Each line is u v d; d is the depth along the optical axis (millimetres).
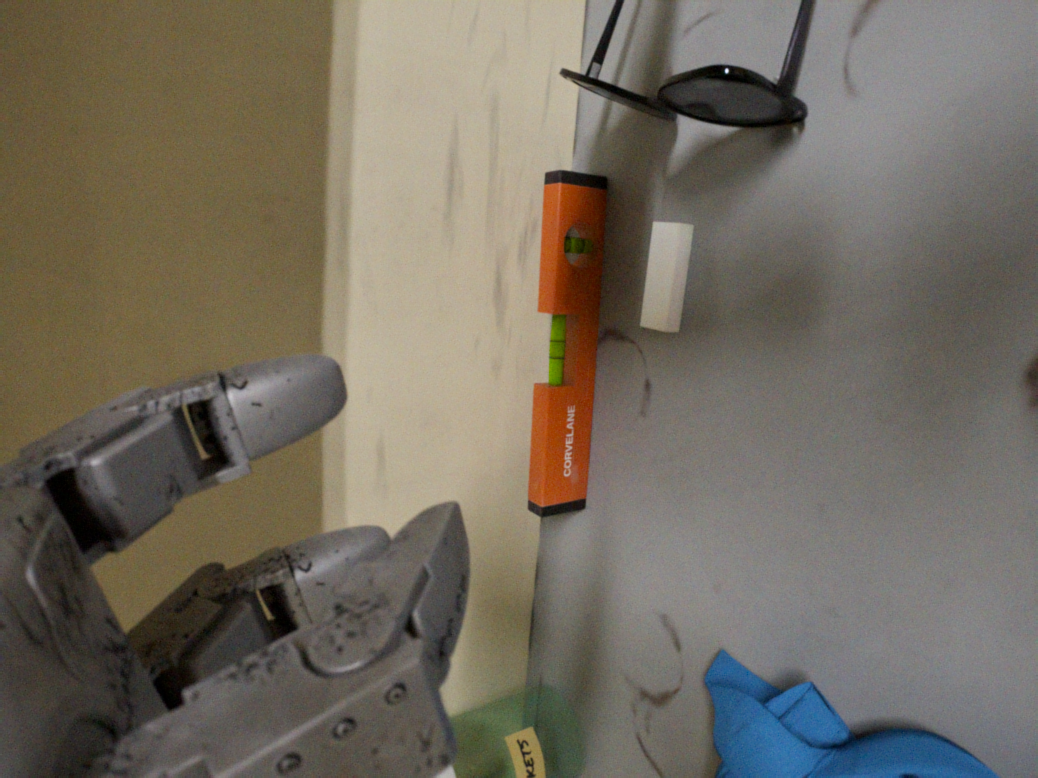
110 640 113
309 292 370
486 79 398
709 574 361
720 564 354
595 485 445
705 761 368
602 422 435
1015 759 224
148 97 302
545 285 413
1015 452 226
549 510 436
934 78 241
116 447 130
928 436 255
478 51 391
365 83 359
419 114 380
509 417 468
